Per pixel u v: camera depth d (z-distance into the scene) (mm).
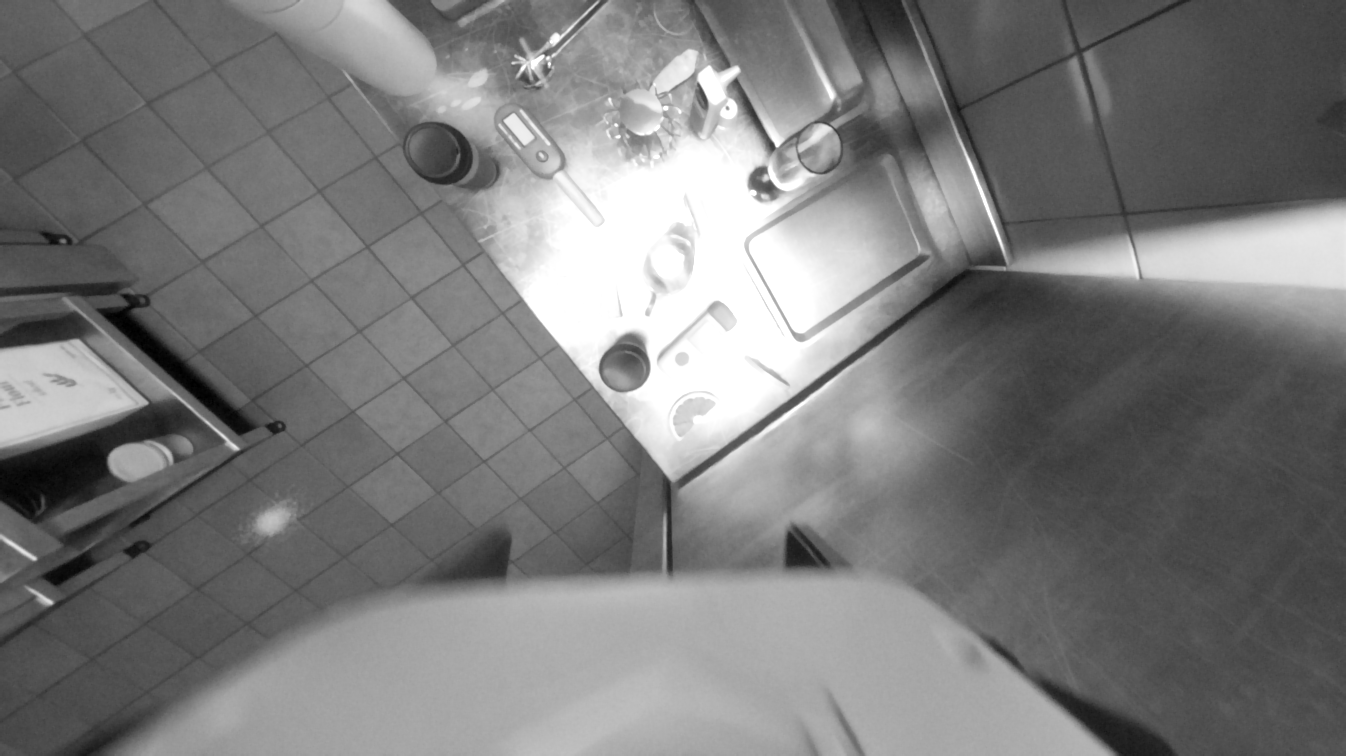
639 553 525
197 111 1000
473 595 52
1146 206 413
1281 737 158
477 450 1336
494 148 480
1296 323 300
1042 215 535
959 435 401
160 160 996
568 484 1439
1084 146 434
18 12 879
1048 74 423
